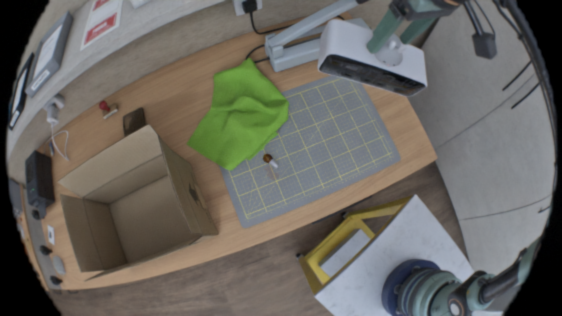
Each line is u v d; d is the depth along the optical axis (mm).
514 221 810
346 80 732
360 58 353
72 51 327
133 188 621
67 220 406
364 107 708
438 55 1102
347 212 1401
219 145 677
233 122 668
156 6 340
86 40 329
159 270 585
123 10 345
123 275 574
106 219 582
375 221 1465
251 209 632
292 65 727
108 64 619
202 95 724
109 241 547
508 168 836
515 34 519
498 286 191
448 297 312
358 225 1250
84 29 342
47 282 613
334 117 699
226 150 665
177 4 338
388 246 599
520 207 766
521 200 750
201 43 749
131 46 613
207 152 674
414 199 632
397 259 588
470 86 963
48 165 635
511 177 821
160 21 346
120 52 608
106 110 691
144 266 586
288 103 685
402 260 586
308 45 700
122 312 1261
